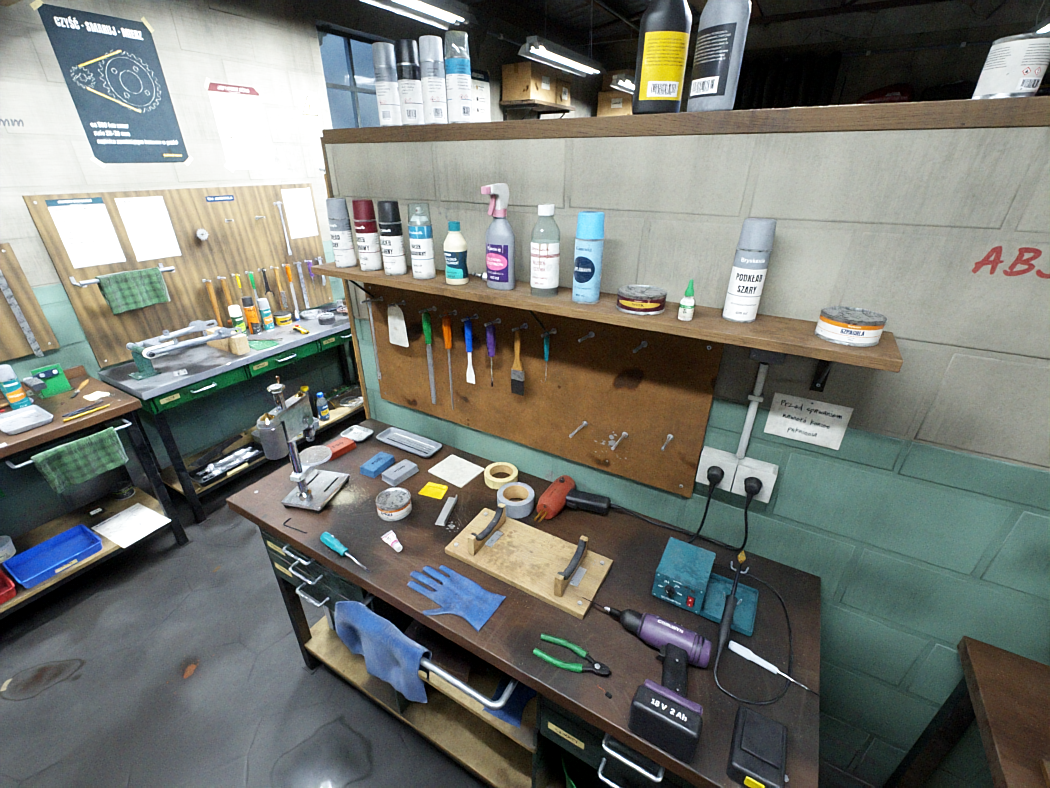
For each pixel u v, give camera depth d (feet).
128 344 7.630
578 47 18.858
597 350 3.993
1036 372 2.664
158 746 5.272
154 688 5.851
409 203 4.475
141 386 7.265
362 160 4.552
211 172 8.511
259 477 9.744
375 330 5.368
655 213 3.377
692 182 3.173
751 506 3.903
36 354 6.915
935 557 3.329
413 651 3.449
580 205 3.628
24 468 7.254
